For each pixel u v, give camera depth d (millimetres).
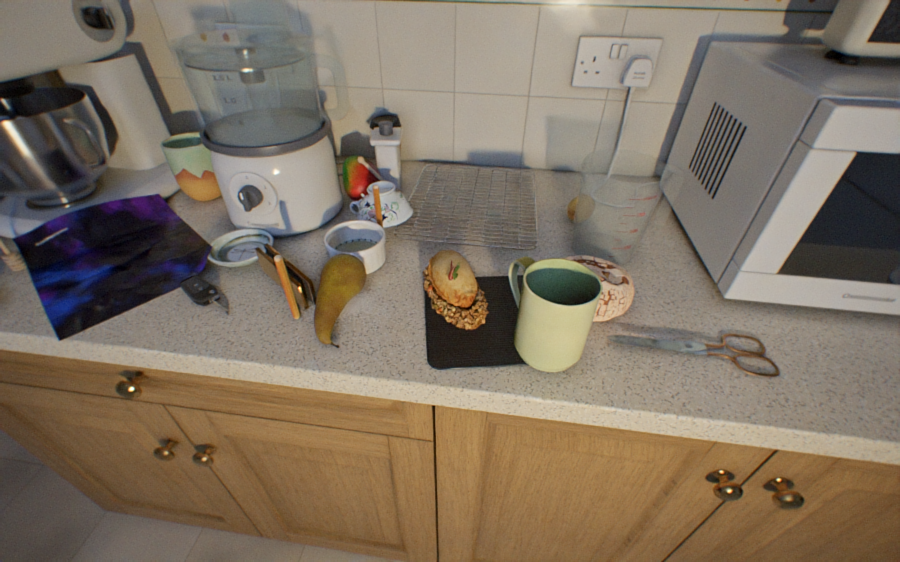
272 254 589
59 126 607
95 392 652
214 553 1113
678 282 607
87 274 605
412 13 757
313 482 758
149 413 672
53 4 609
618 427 458
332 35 799
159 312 545
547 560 842
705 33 715
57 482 1255
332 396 568
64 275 602
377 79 839
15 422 772
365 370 474
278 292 579
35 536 1140
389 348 501
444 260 558
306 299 568
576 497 652
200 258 623
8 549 1115
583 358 492
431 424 573
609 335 509
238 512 916
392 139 749
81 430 756
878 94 426
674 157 765
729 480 557
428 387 460
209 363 491
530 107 832
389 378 466
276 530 959
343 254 547
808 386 464
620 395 452
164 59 874
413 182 856
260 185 616
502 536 795
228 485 823
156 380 614
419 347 503
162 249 656
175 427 691
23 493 1228
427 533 837
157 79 904
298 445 673
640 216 574
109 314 540
